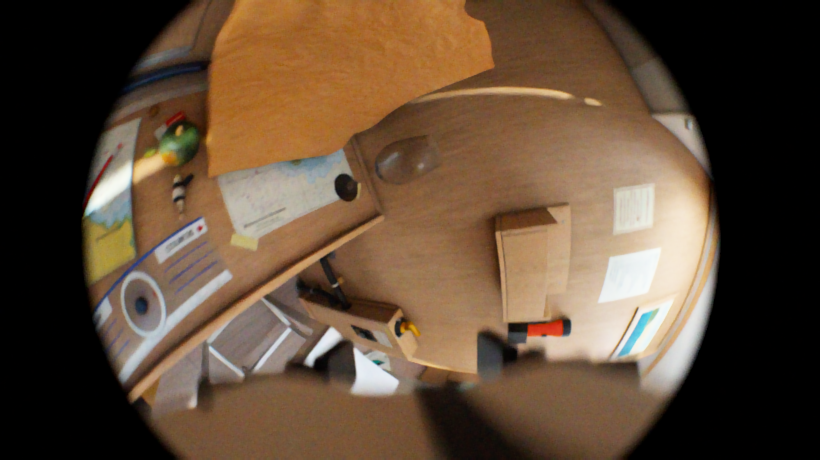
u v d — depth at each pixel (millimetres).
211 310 150
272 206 258
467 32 79
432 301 561
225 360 457
